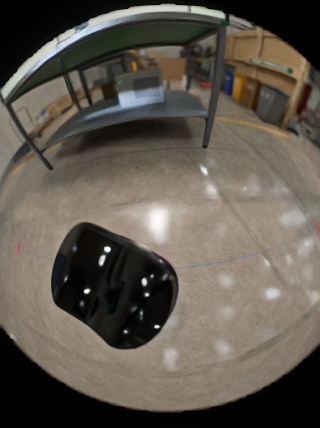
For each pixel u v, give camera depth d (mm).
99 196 636
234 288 412
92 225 197
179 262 480
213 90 419
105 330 118
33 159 1016
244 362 186
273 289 375
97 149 846
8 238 493
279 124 1185
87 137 976
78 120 760
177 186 644
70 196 649
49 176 768
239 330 309
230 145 814
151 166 715
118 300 145
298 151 903
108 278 171
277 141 930
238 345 264
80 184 687
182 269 466
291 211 552
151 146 807
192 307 391
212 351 270
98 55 412
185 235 530
